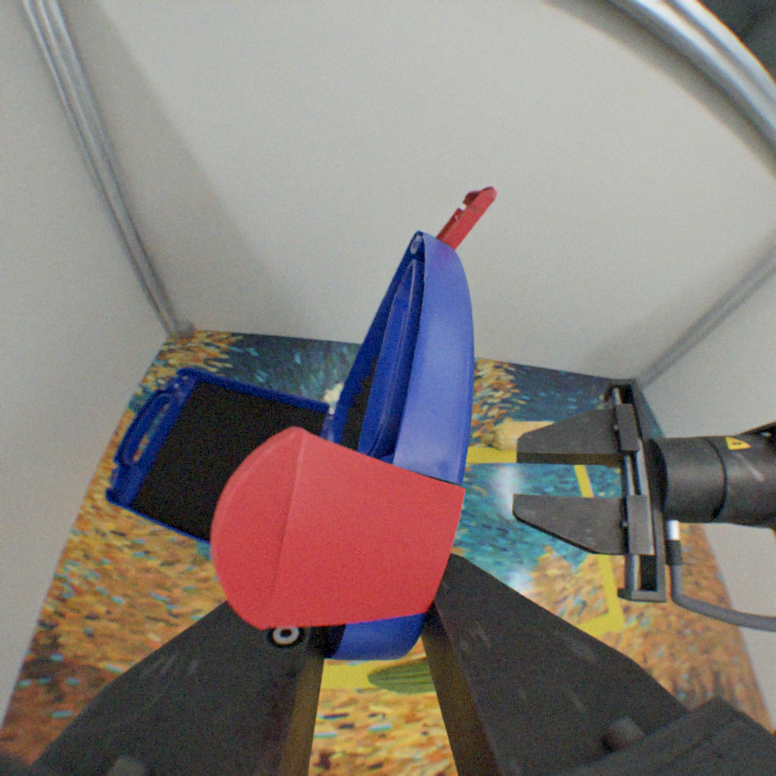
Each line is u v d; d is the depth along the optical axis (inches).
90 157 7.99
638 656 9.72
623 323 18.78
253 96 8.25
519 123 9.22
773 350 11.77
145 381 16.17
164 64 6.43
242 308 18.42
